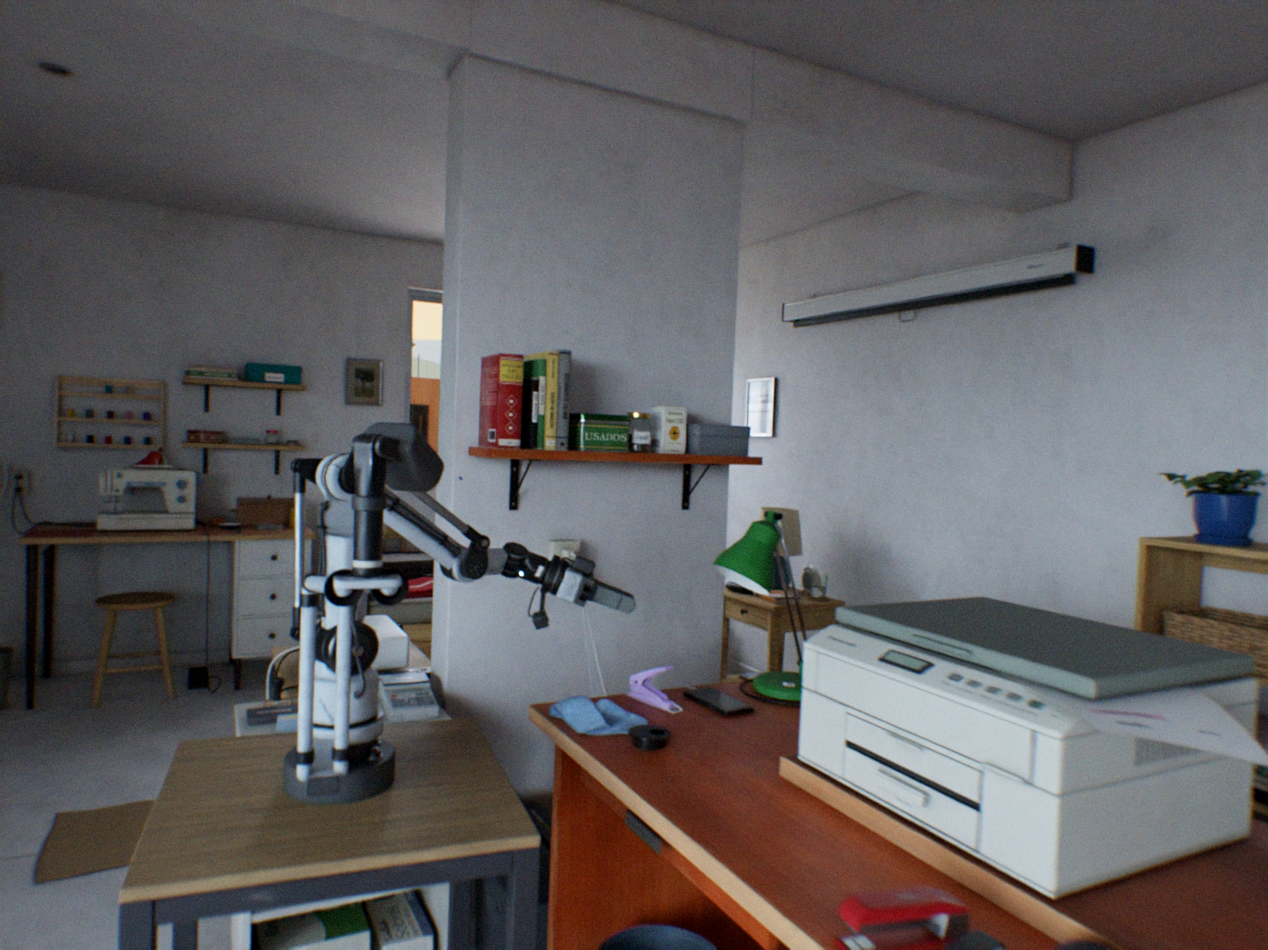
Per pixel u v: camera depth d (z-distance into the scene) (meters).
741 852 1.110
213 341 4.457
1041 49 2.305
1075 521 2.945
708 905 1.868
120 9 2.285
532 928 1.140
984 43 2.284
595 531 2.235
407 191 3.912
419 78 2.655
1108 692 0.990
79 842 2.546
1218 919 0.934
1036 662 1.049
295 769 1.212
